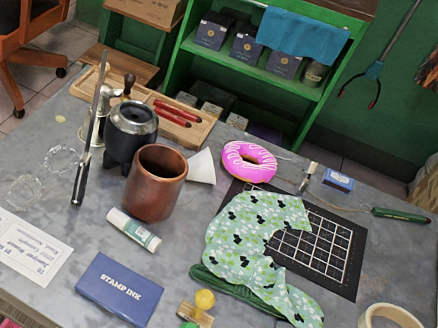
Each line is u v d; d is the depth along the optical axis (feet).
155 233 2.801
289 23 5.709
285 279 2.672
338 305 2.590
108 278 2.498
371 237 2.965
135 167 2.706
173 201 2.770
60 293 2.458
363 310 2.586
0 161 3.075
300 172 3.176
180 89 8.245
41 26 7.104
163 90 7.381
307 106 7.686
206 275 2.579
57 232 2.728
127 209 2.874
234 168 3.129
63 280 2.513
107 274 2.516
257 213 2.961
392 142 7.309
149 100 3.685
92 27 9.883
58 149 3.213
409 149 7.237
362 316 2.506
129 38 8.692
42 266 2.549
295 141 6.895
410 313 2.605
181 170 2.781
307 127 6.532
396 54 6.694
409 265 2.841
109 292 2.442
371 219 3.074
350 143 7.638
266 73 6.584
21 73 8.462
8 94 7.530
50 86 8.285
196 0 6.575
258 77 6.560
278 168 3.322
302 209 3.041
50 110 3.496
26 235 2.679
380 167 7.590
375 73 6.783
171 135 3.387
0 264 2.539
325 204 3.124
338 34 5.520
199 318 2.389
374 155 7.543
